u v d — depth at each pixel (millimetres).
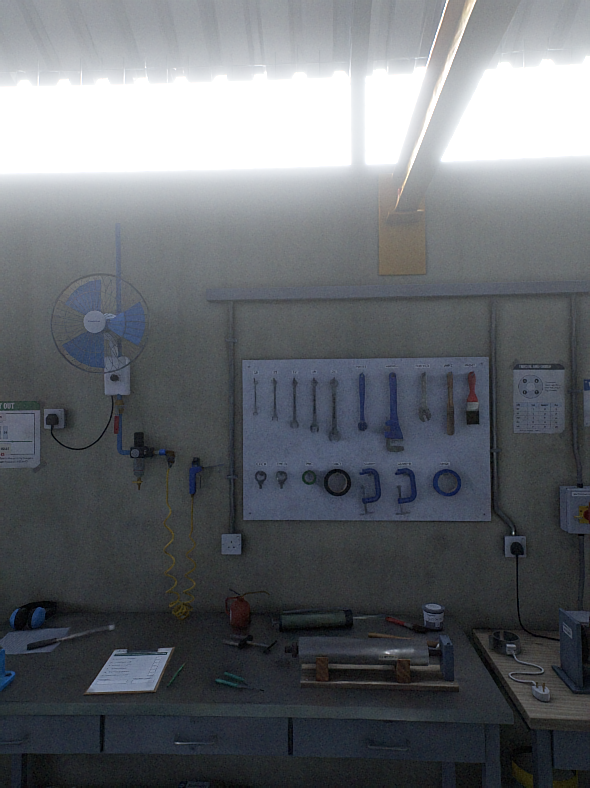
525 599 2386
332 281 2447
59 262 2512
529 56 2583
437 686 1782
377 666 1906
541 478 2389
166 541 2470
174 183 2489
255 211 2468
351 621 2271
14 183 2527
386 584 2417
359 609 2422
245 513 2433
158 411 2480
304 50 2576
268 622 2328
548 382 2392
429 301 2423
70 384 2502
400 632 2222
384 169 2441
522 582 2388
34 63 2649
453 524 2406
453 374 2394
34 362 2512
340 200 2449
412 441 2400
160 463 2476
